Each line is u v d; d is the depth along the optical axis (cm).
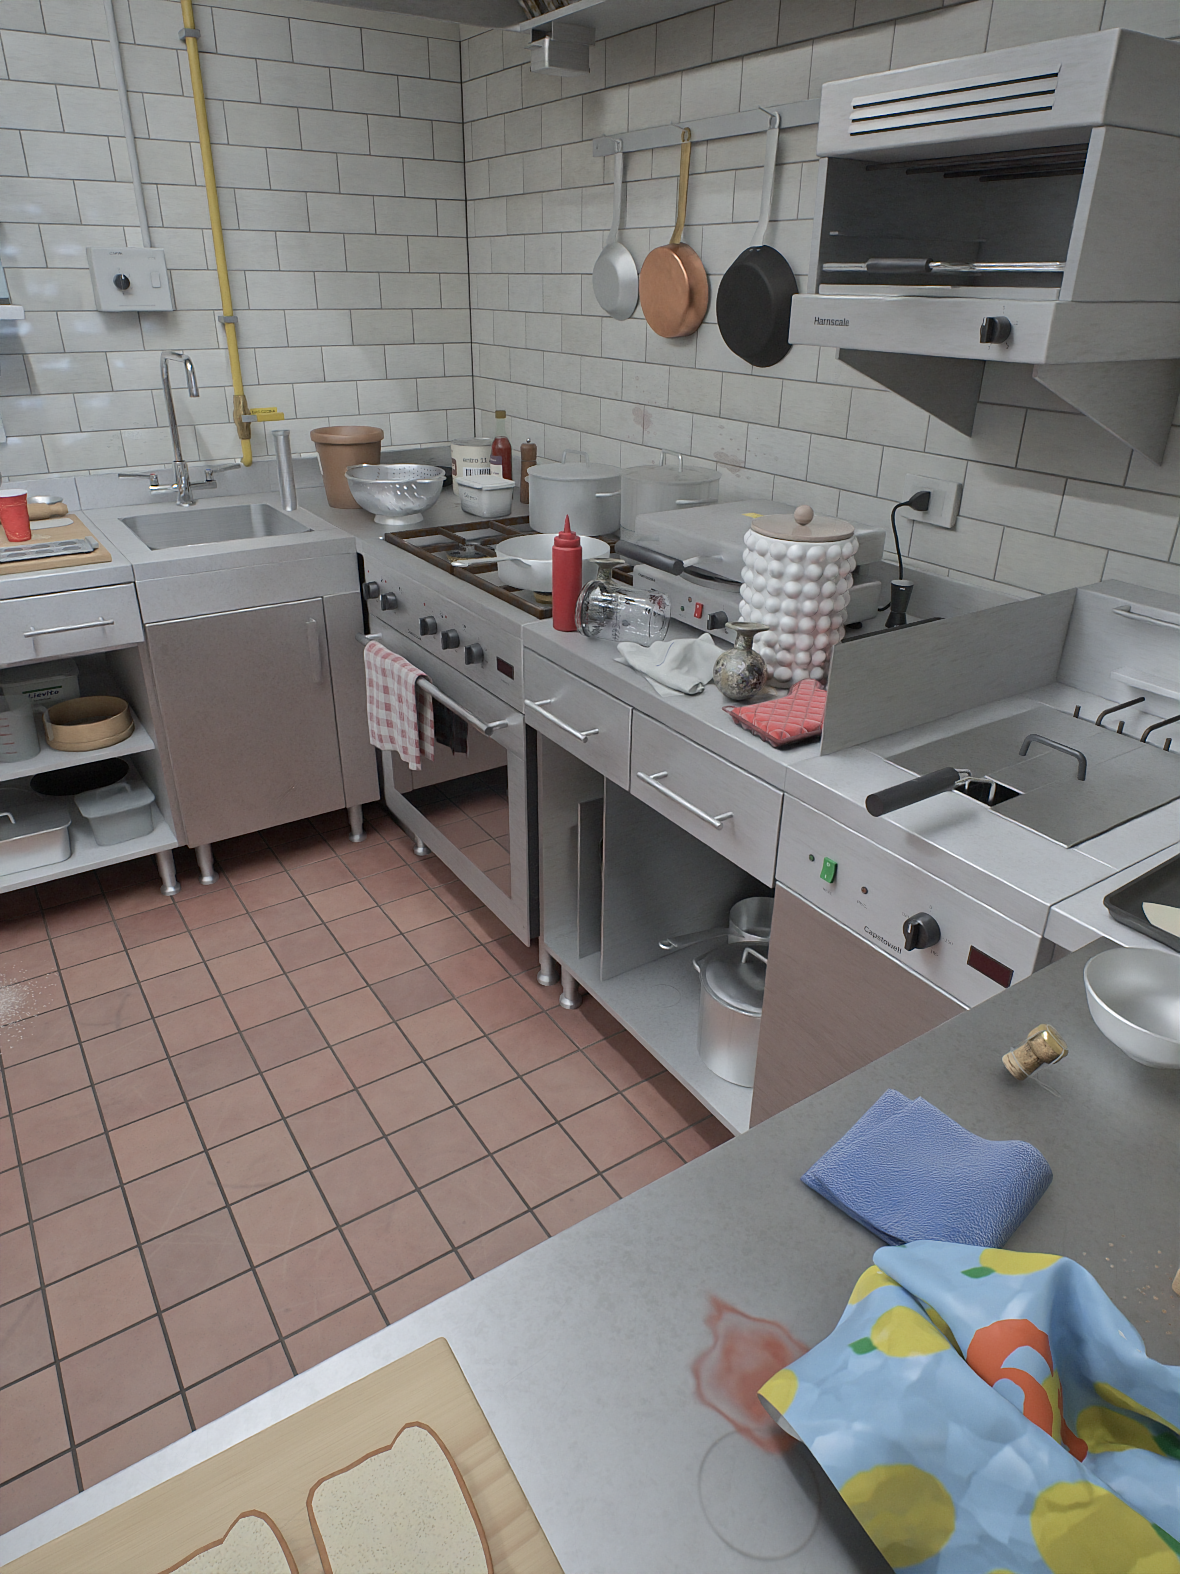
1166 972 87.9
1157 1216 70.0
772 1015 151.1
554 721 177.4
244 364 287.0
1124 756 137.4
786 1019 148.4
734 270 207.9
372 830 298.7
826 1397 53.1
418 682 222.6
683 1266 66.1
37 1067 207.9
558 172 261.9
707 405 235.4
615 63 233.6
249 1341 154.9
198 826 257.2
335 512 276.1
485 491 266.6
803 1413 52.6
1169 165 119.9
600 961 215.1
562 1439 56.1
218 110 260.2
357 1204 178.1
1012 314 122.9
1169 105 115.9
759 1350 60.8
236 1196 179.3
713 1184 72.1
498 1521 50.7
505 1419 57.0
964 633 145.2
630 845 198.1
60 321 258.8
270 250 279.5
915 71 127.9
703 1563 50.7
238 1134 192.3
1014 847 115.8
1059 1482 47.7
